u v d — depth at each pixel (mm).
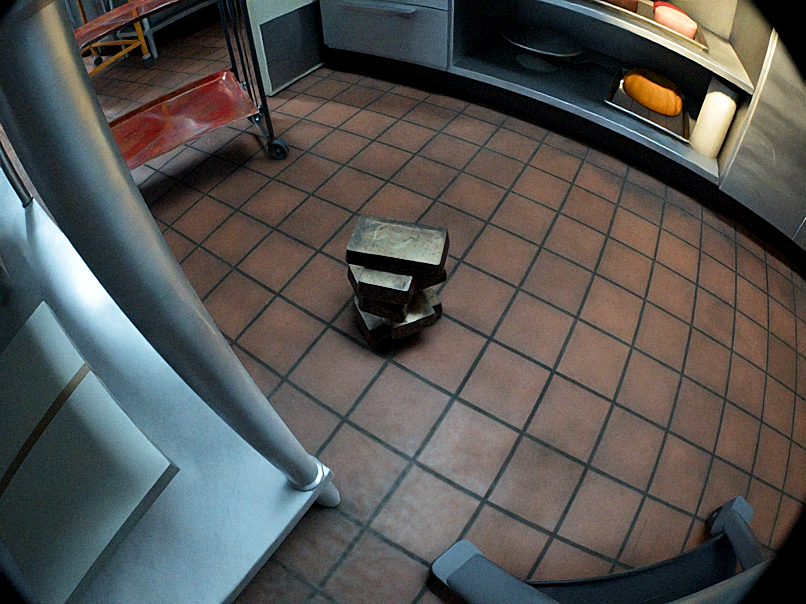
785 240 954
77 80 105
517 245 1039
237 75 1325
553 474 714
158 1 838
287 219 1126
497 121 1374
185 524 487
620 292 943
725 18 961
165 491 515
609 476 696
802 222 809
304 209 1145
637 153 1205
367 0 1269
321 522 688
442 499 706
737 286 931
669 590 459
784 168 766
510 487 708
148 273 175
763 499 578
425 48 1317
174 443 559
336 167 1245
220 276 1025
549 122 1345
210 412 589
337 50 1702
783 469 603
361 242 731
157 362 640
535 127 1354
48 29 81
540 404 800
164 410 590
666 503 640
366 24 1357
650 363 827
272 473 536
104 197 138
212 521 493
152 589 422
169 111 1182
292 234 1093
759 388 745
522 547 638
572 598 492
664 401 771
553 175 1198
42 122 99
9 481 459
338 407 821
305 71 1614
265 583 616
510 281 976
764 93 678
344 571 633
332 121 1403
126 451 516
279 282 1004
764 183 855
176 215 1172
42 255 817
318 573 630
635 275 971
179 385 616
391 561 642
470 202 1133
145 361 641
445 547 652
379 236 737
